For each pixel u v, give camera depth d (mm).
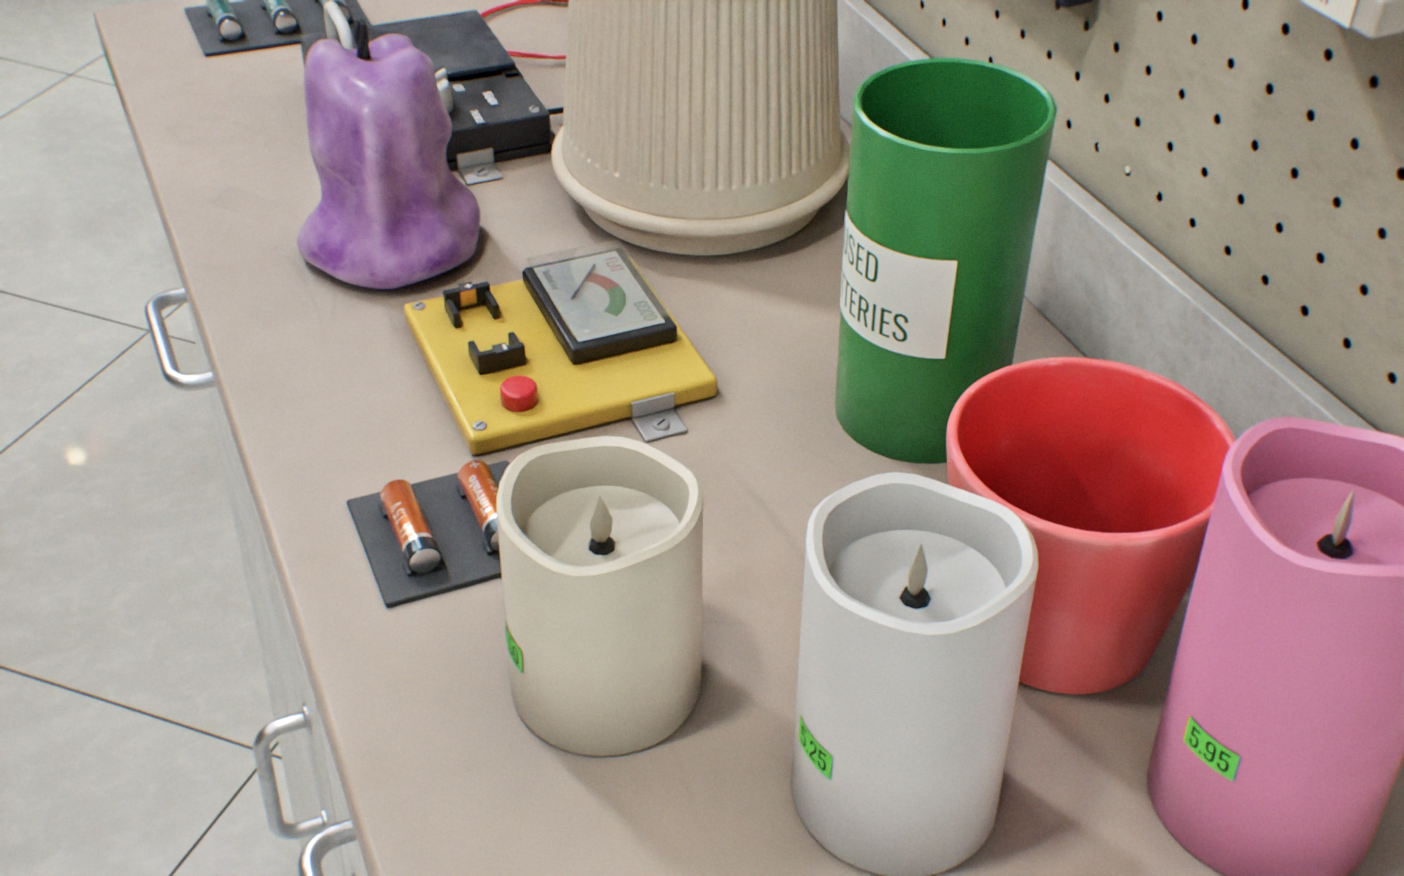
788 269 900
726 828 607
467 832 606
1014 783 625
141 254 2586
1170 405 659
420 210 868
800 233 929
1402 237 642
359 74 830
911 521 580
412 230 867
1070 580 605
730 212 885
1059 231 834
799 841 603
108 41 1104
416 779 625
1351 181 659
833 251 915
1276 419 554
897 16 965
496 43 1042
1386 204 646
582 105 890
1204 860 598
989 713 552
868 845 584
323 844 734
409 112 835
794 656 674
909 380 744
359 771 628
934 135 755
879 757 556
